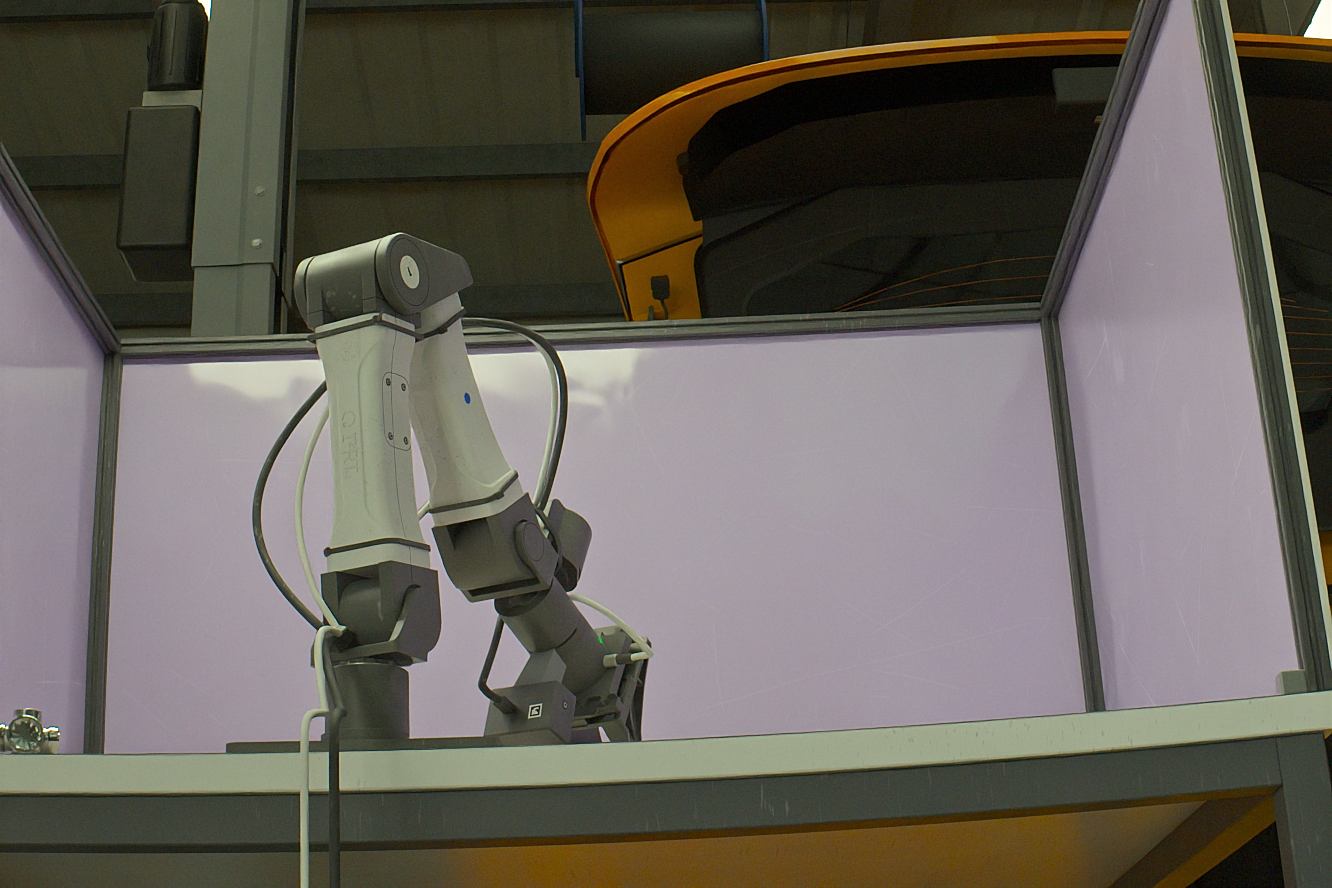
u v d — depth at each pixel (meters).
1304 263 9.328
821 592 2.482
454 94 10.817
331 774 1.359
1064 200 3.259
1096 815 1.767
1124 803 1.517
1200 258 1.924
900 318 2.641
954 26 10.709
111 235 11.604
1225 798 1.543
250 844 1.443
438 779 1.467
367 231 11.798
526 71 10.715
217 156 5.225
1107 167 2.303
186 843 1.438
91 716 2.323
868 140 3.049
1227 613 1.857
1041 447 2.588
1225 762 1.523
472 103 10.895
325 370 1.643
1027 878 2.071
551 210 11.772
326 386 1.693
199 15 5.510
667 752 1.490
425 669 2.401
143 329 12.324
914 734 1.509
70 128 10.743
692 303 3.178
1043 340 2.649
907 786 1.500
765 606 2.469
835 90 2.960
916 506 2.541
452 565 1.739
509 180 11.500
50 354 2.300
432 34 10.394
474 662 2.410
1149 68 2.103
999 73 2.991
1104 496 2.394
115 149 10.902
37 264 2.269
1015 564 2.515
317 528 2.471
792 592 2.480
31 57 10.226
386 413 1.626
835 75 2.974
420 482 2.509
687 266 3.165
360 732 1.490
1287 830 1.507
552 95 10.872
